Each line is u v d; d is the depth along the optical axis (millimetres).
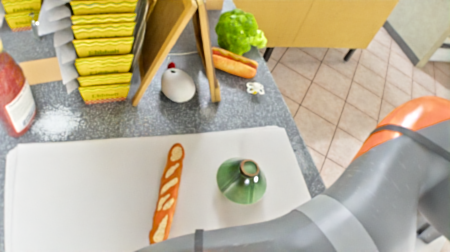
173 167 665
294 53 2539
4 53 532
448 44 2950
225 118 819
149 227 600
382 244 247
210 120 803
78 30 551
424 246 776
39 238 525
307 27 2087
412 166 299
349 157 2024
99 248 549
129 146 694
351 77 2556
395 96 2581
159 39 684
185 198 656
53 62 786
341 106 2302
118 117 740
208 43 662
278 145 801
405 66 2950
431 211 320
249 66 905
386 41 3144
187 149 728
